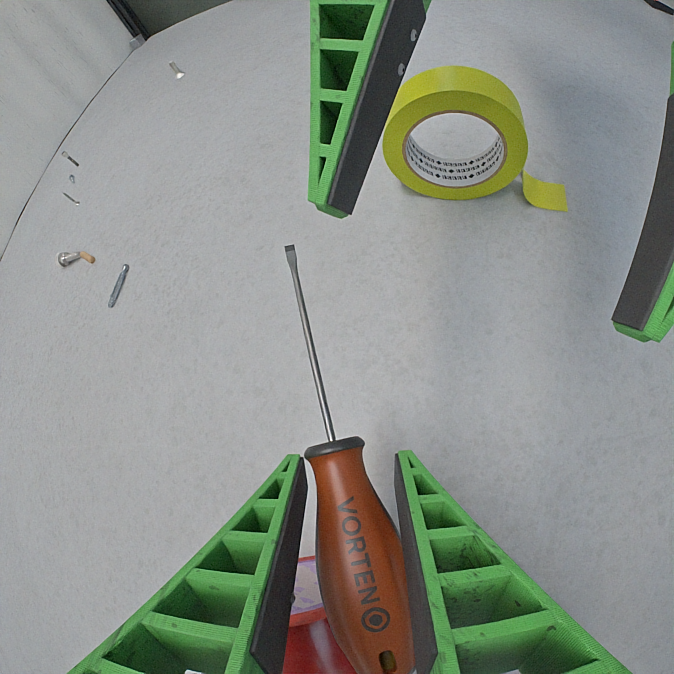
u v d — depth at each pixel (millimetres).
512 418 169
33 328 307
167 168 314
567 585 133
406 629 65
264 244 244
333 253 227
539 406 167
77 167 401
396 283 209
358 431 189
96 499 219
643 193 181
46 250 349
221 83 352
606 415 155
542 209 199
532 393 170
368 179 239
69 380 263
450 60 267
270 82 321
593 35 242
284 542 63
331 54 52
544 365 173
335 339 208
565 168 203
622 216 182
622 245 177
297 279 111
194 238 266
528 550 146
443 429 178
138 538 201
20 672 184
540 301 183
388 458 180
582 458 152
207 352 229
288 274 230
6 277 375
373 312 207
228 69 363
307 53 327
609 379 160
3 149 360
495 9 289
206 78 370
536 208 200
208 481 201
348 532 75
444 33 286
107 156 376
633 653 103
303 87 301
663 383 148
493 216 206
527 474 159
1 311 351
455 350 188
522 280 189
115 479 220
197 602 52
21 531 234
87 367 260
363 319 207
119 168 350
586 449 153
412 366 192
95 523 214
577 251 185
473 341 187
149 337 248
